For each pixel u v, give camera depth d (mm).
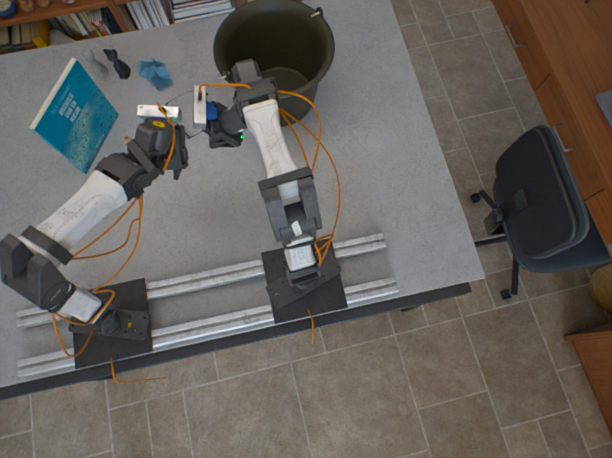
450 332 2031
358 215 1273
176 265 1231
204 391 1957
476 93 2403
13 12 1679
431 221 1268
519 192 1461
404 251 1242
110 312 1028
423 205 1282
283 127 1358
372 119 1365
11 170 1316
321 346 2013
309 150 1334
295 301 1155
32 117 1369
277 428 1912
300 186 748
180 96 1390
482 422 1918
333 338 2023
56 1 1711
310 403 1942
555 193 1309
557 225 1321
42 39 1825
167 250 1244
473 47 2491
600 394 1859
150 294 1167
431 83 2422
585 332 1915
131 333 1122
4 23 1690
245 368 1985
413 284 1215
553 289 2088
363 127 1357
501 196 1742
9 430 1911
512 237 1699
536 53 1586
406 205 1282
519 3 1609
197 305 1198
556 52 1539
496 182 1767
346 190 1296
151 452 1886
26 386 1141
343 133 1351
